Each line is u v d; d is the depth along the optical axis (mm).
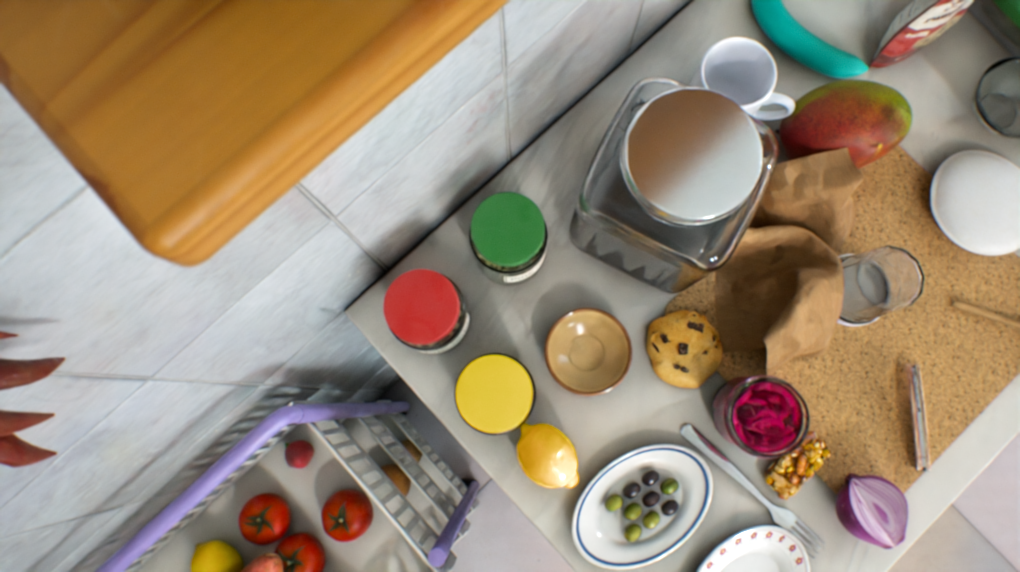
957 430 791
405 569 946
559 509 783
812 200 756
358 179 571
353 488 964
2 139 285
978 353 805
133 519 870
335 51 145
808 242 775
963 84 862
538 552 1520
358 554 950
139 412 615
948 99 859
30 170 309
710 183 604
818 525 778
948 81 862
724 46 778
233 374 721
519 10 546
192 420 739
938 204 813
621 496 780
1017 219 804
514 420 681
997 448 790
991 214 802
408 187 670
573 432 797
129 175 141
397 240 774
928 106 857
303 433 977
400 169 621
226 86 143
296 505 961
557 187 844
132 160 141
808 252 780
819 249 768
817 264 773
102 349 480
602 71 848
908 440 790
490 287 825
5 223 322
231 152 141
